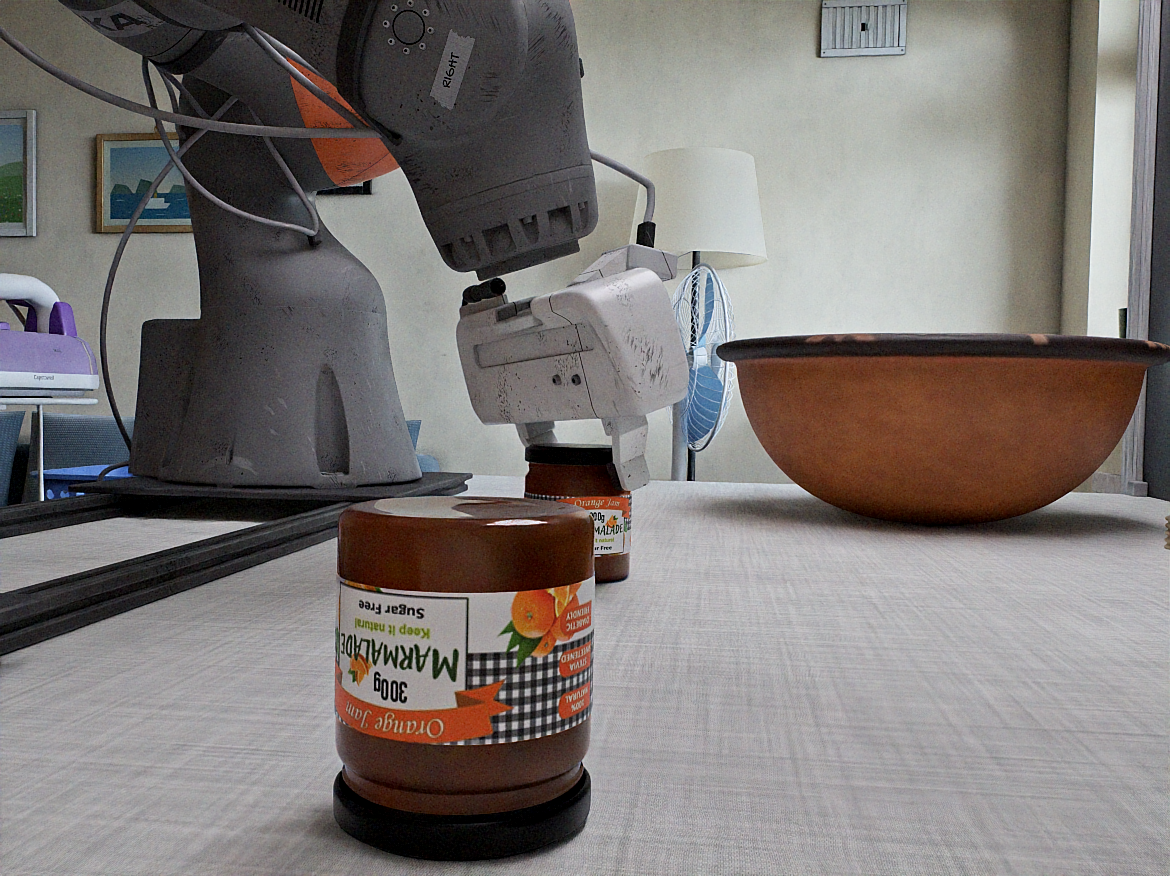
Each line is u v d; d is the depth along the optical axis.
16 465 3.373
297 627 0.498
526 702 0.249
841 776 0.313
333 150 0.960
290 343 0.946
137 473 1.005
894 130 3.038
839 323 3.081
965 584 0.655
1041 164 2.977
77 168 3.456
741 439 3.137
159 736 0.337
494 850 0.248
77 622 0.482
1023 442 0.856
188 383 0.993
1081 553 0.807
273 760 0.317
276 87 0.891
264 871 0.243
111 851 0.252
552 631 0.253
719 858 0.255
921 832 0.273
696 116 3.128
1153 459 1.336
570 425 3.219
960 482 0.881
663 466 3.177
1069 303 2.893
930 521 0.950
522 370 0.652
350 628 0.256
